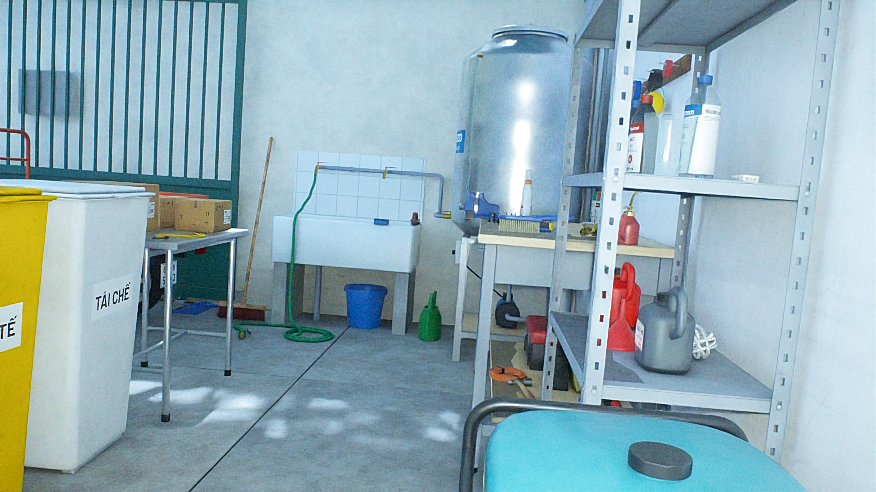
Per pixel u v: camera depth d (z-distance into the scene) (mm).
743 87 1781
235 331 4046
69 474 2057
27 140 4247
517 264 2215
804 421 1312
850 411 1153
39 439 2019
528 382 2695
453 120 4539
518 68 3471
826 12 1241
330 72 4568
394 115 4565
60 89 4646
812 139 1267
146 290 3157
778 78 1562
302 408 2810
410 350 3905
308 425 2625
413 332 4374
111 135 4637
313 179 4641
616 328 1687
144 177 4636
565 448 967
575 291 4596
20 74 4657
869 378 1105
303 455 2341
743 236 1706
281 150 4649
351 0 4507
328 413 2775
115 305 2179
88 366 2053
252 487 2074
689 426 1122
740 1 1535
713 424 1209
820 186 1325
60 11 4666
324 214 4661
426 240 4638
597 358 1342
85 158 4763
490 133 3559
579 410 1226
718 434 1092
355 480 2178
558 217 2075
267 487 2082
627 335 1673
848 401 1162
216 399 2838
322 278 4721
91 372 2076
